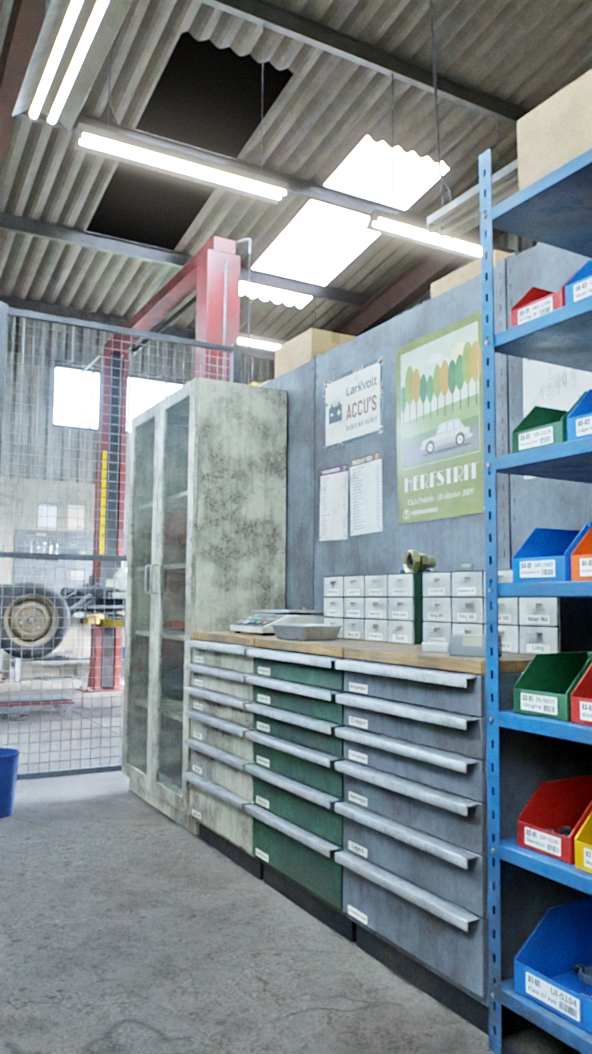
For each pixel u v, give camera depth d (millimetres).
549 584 1623
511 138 7578
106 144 5194
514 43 6436
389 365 2935
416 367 2788
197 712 3171
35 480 9751
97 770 3984
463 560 2526
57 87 3119
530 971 1638
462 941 1785
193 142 7356
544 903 1821
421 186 8211
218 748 3001
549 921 1732
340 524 3173
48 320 4032
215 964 2095
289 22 6003
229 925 2350
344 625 2769
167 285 7006
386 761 2070
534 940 1707
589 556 1573
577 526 2134
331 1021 1812
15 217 8179
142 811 3611
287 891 2568
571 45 6507
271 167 7738
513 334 1748
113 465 8524
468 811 1790
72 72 2957
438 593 2334
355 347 3144
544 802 1744
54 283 9508
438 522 2644
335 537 3201
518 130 1805
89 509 10049
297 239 9007
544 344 1778
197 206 8313
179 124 7094
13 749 3650
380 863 2070
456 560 2556
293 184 7887
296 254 9336
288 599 3521
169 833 3275
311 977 2026
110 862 2903
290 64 6558
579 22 6262
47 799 3805
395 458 2873
